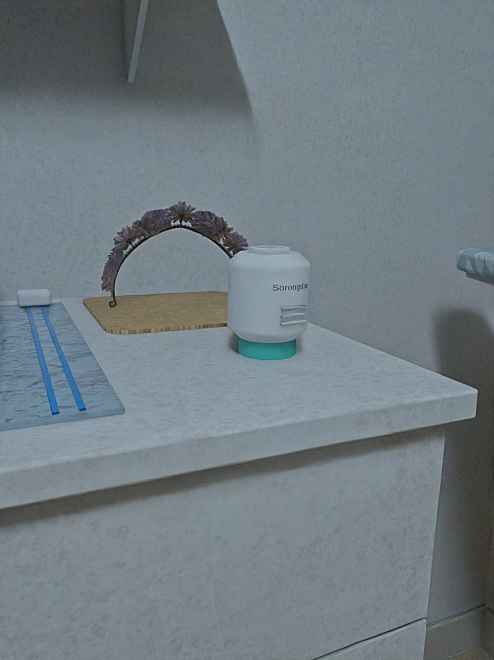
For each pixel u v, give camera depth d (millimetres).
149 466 274
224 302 638
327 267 837
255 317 404
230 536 318
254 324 406
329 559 355
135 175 688
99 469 263
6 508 249
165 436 279
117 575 293
